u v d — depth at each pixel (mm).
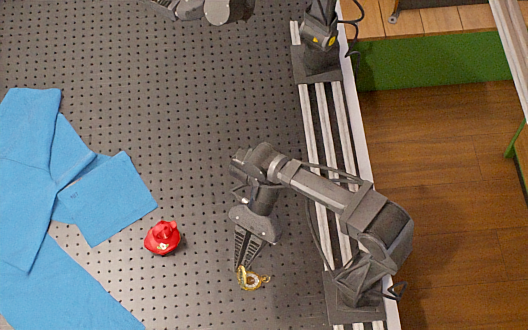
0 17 2072
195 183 1810
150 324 1644
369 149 2697
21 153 1840
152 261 1715
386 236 1242
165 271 1703
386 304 1659
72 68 1983
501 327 2374
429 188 2617
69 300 1671
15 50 2015
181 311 1657
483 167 2653
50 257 1722
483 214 2565
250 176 1436
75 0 2097
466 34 2552
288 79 1954
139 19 2059
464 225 2547
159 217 1768
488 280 2450
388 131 2732
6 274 1702
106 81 1961
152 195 1797
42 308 1663
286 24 2042
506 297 2422
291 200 1784
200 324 1642
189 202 1786
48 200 1770
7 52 2013
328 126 1858
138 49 2010
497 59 2704
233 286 1682
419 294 2432
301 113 1902
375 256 1284
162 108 1917
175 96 1934
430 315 2397
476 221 2553
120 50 2009
